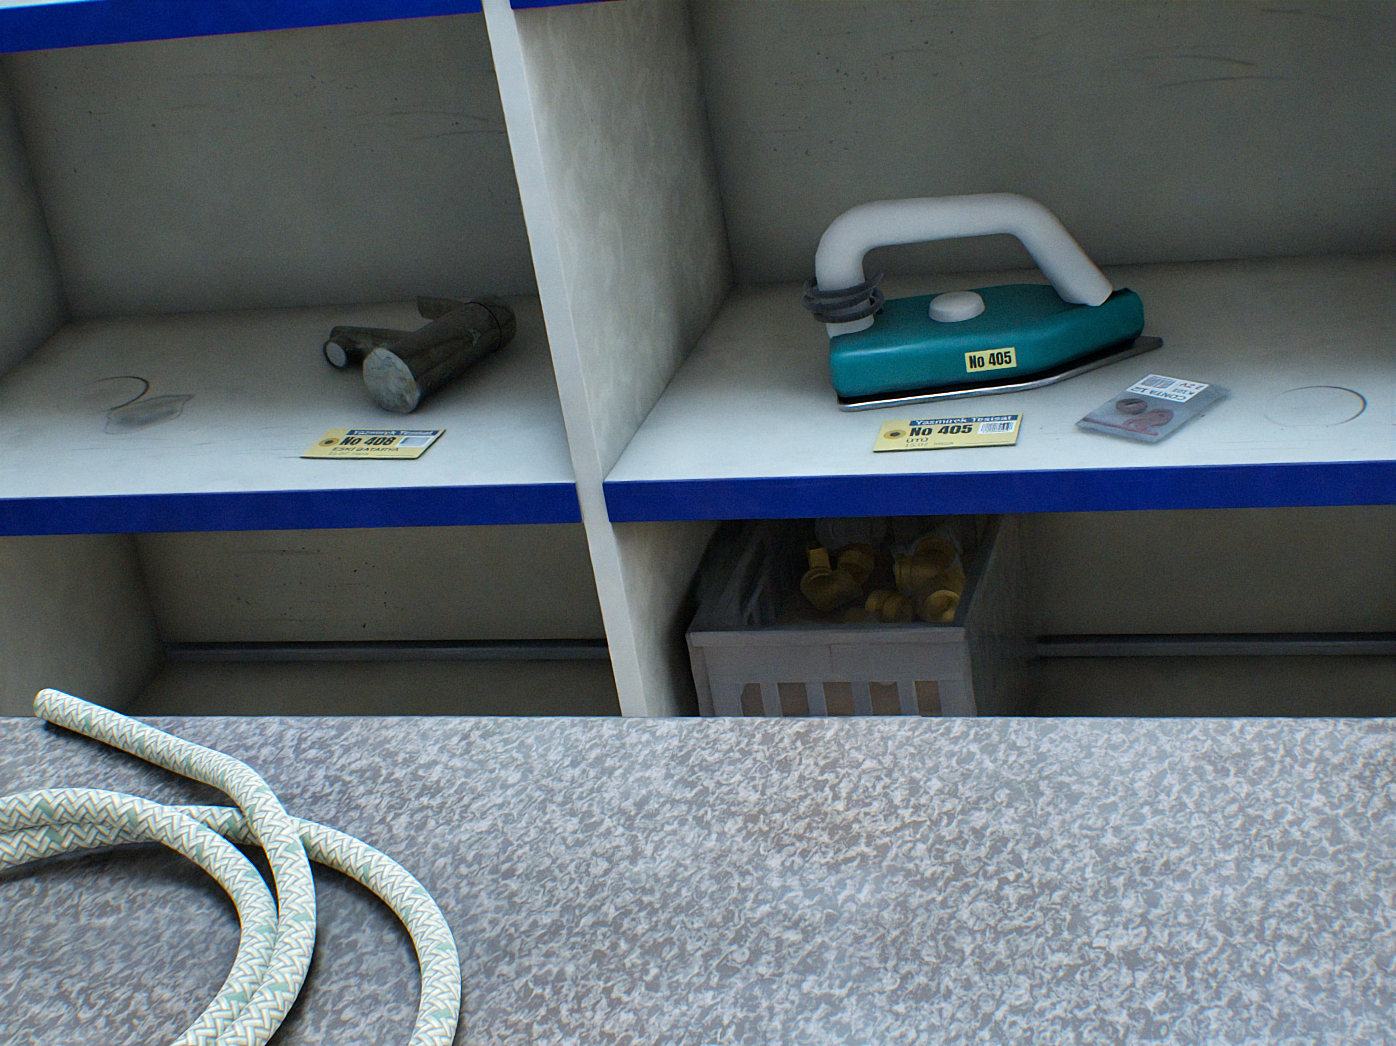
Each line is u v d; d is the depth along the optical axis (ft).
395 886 1.583
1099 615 7.164
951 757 1.662
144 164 7.323
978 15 6.512
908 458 5.861
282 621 7.897
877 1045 1.413
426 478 6.180
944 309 6.141
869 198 6.802
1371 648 6.998
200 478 6.393
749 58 6.718
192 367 7.087
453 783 1.730
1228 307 6.340
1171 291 6.486
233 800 1.755
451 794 1.718
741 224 6.929
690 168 6.664
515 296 7.185
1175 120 6.498
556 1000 1.495
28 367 7.289
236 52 7.094
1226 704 6.888
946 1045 1.404
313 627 7.877
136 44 7.163
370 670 7.815
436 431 6.404
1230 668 7.048
